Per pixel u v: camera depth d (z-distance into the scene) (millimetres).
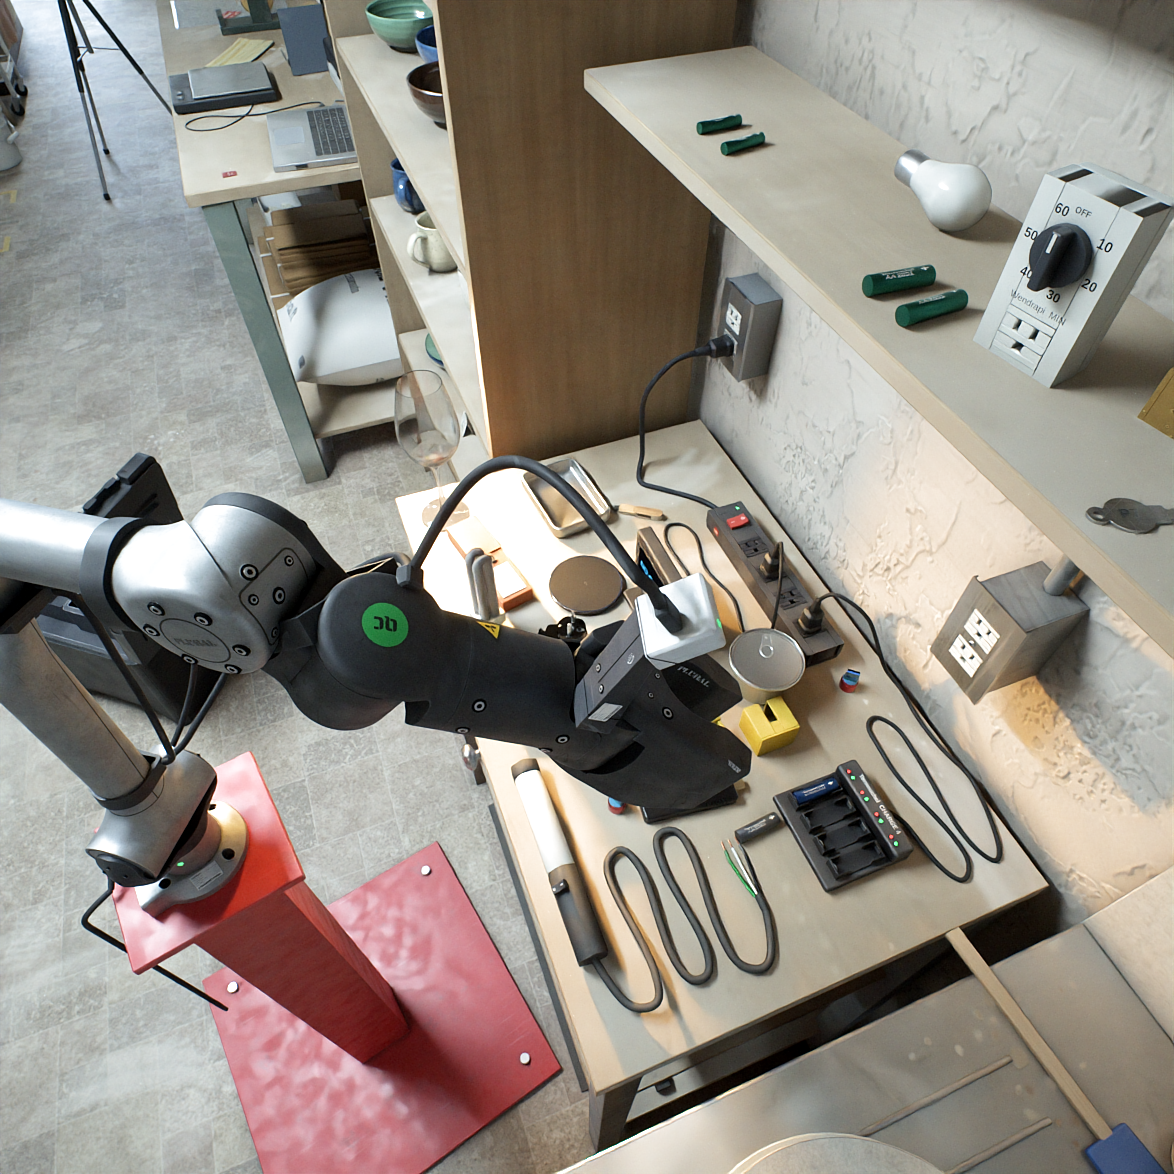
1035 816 827
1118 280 434
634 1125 1426
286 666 397
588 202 972
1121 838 726
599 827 845
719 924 775
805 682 959
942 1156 664
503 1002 1541
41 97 4487
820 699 944
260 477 2501
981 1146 668
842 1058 709
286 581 379
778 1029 1415
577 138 910
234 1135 1418
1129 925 728
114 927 1644
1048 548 710
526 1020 1521
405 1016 1526
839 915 787
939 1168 659
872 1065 706
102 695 1998
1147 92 523
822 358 949
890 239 599
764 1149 663
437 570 1074
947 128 682
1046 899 848
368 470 2520
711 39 884
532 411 1181
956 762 887
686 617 367
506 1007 1535
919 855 825
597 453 1222
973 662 735
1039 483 431
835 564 1054
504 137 880
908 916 786
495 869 1718
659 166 971
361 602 384
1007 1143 667
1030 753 807
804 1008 1077
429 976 1571
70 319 3068
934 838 836
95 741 607
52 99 4468
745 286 1008
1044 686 762
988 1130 675
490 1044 1496
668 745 453
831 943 771
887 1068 704
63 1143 1412
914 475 853
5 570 394
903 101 720
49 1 5608
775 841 835
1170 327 524
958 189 572
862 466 936
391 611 390
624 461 1210
